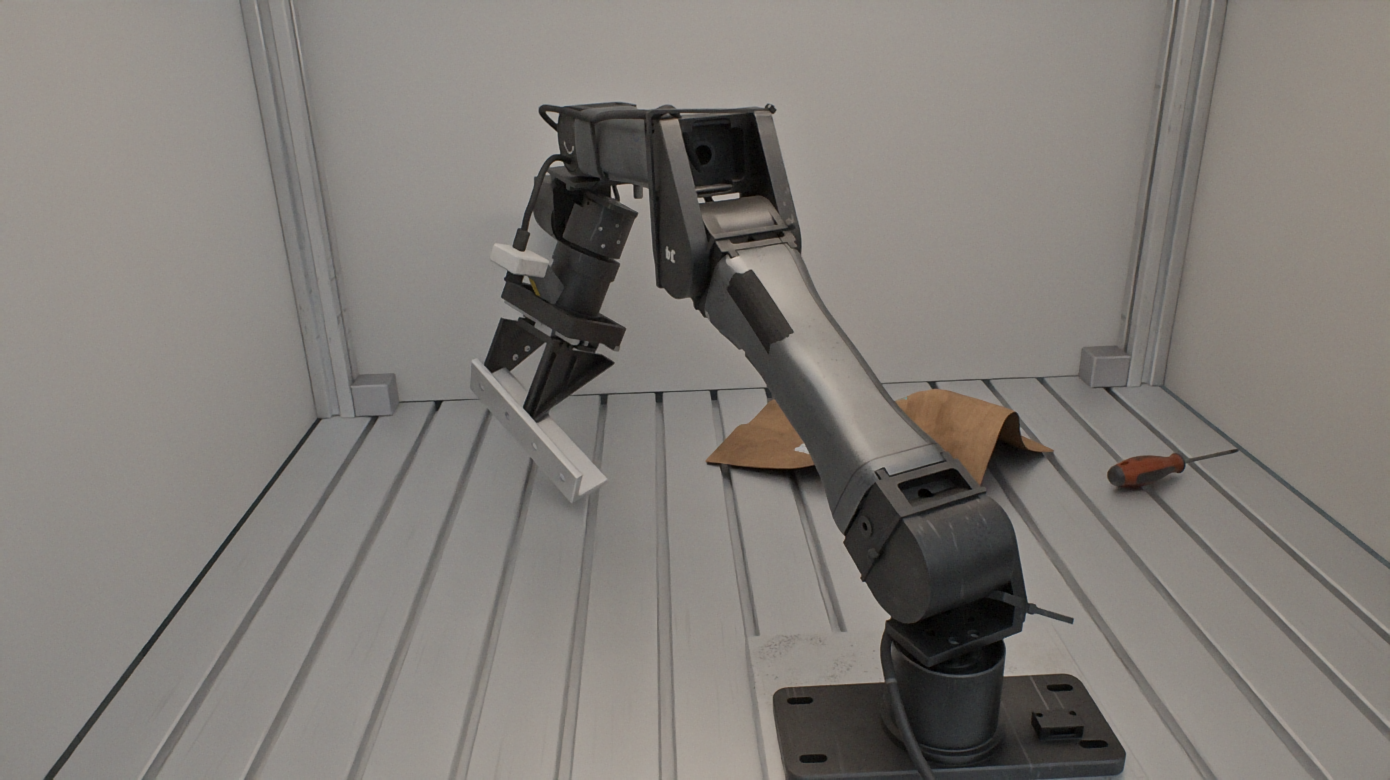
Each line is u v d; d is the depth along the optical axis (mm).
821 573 793
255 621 734
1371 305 770
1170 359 1079
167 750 623
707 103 1003
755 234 662
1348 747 585
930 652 528
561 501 891
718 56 986
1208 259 996
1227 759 579
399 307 1074
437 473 949
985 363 1121
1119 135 1029
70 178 641
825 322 623
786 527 837
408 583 775
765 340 618
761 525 842
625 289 1074
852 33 982
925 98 1008
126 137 711
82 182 655
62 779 591
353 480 940
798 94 1002
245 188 913
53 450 612
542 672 670
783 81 997
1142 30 990
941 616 557
